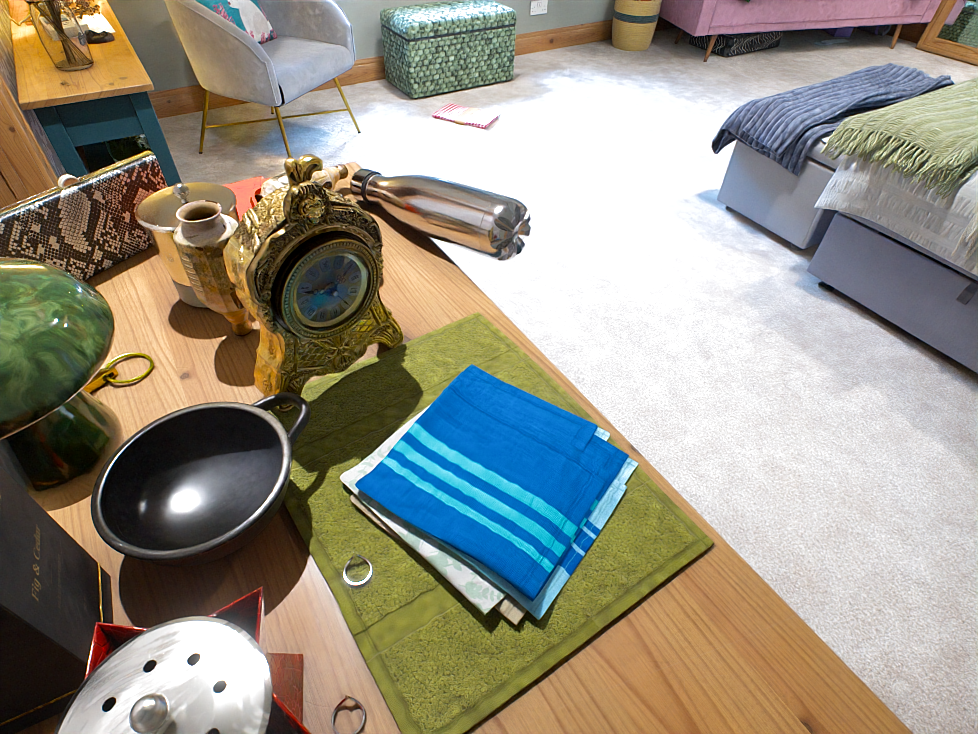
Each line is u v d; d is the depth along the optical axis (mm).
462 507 420
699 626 384
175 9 2345
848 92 2362
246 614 292
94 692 252
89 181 598
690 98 3627
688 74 3950
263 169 2804
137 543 381
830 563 1411
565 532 415
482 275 2226
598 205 2636
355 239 457
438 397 485
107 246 637
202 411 435
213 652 264
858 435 1703
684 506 449
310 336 461
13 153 1522
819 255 2152
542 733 337
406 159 2920
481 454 454
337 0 3327
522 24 4039
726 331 2025
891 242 1918
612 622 384
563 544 409
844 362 1927
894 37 4432
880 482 1585
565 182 2786
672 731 340
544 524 414
